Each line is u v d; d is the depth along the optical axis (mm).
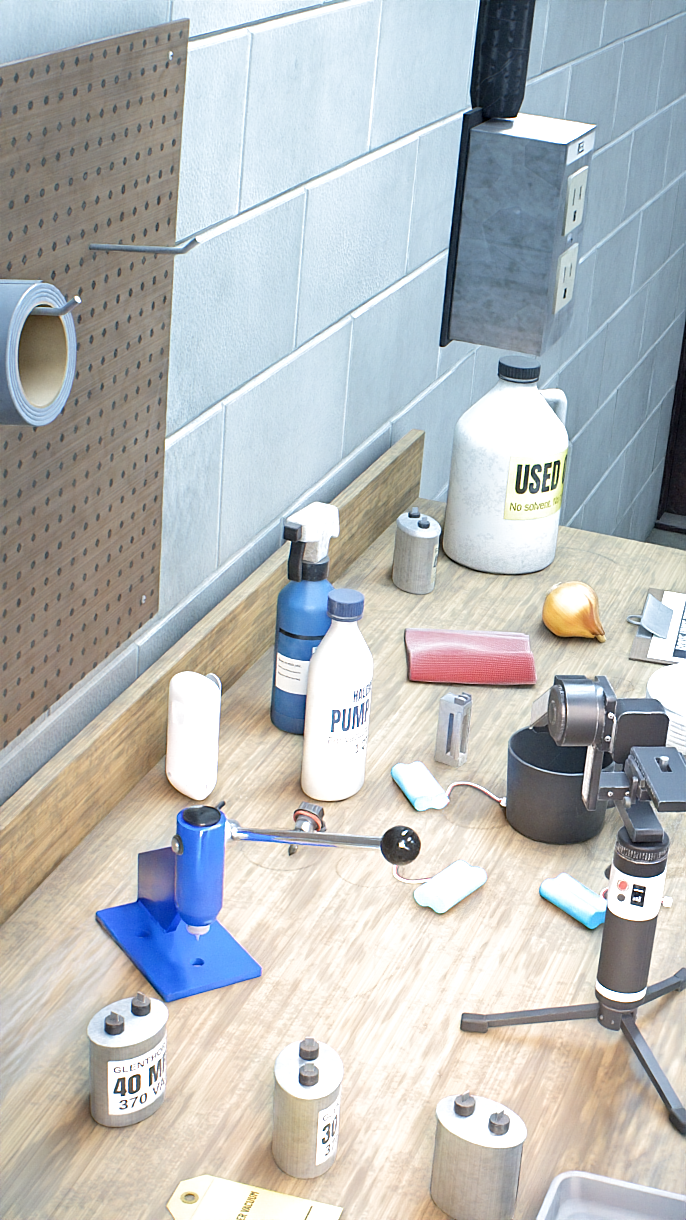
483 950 1839
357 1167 1539
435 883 1896
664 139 4324
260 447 2286
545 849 2018
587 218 3737
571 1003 1782
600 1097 1665
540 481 2590
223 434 2168
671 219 4620
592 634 2468
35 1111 1537
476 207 935
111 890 1837
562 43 3253
